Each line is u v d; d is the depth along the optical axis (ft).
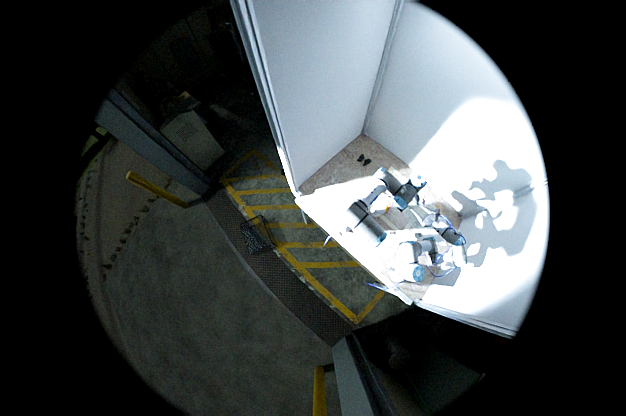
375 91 2.434
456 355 3.532
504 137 1.190
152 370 3.522
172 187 6.859
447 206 2.997
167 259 5.550
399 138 3.017
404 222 2.943
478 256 1.746
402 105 2.335
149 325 4.409
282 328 4.640
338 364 3.213
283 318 4.766
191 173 5.269
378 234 1.538
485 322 0.910
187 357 4.042
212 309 4.860
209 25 6.373
